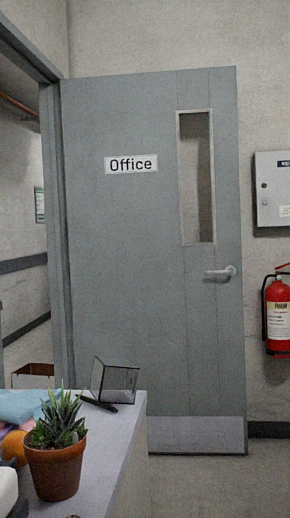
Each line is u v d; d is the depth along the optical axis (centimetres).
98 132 246.8
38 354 465.0
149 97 243.0
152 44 264.0
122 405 96.5
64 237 257.4
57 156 255.0
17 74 452.9
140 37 264.6
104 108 245.7
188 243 245.6
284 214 250.9
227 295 245.4
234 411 248.9
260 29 255.7
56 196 255.1
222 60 259.4
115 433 83.8
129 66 266.5
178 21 261.3
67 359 260.9
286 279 262.3
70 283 258.6
